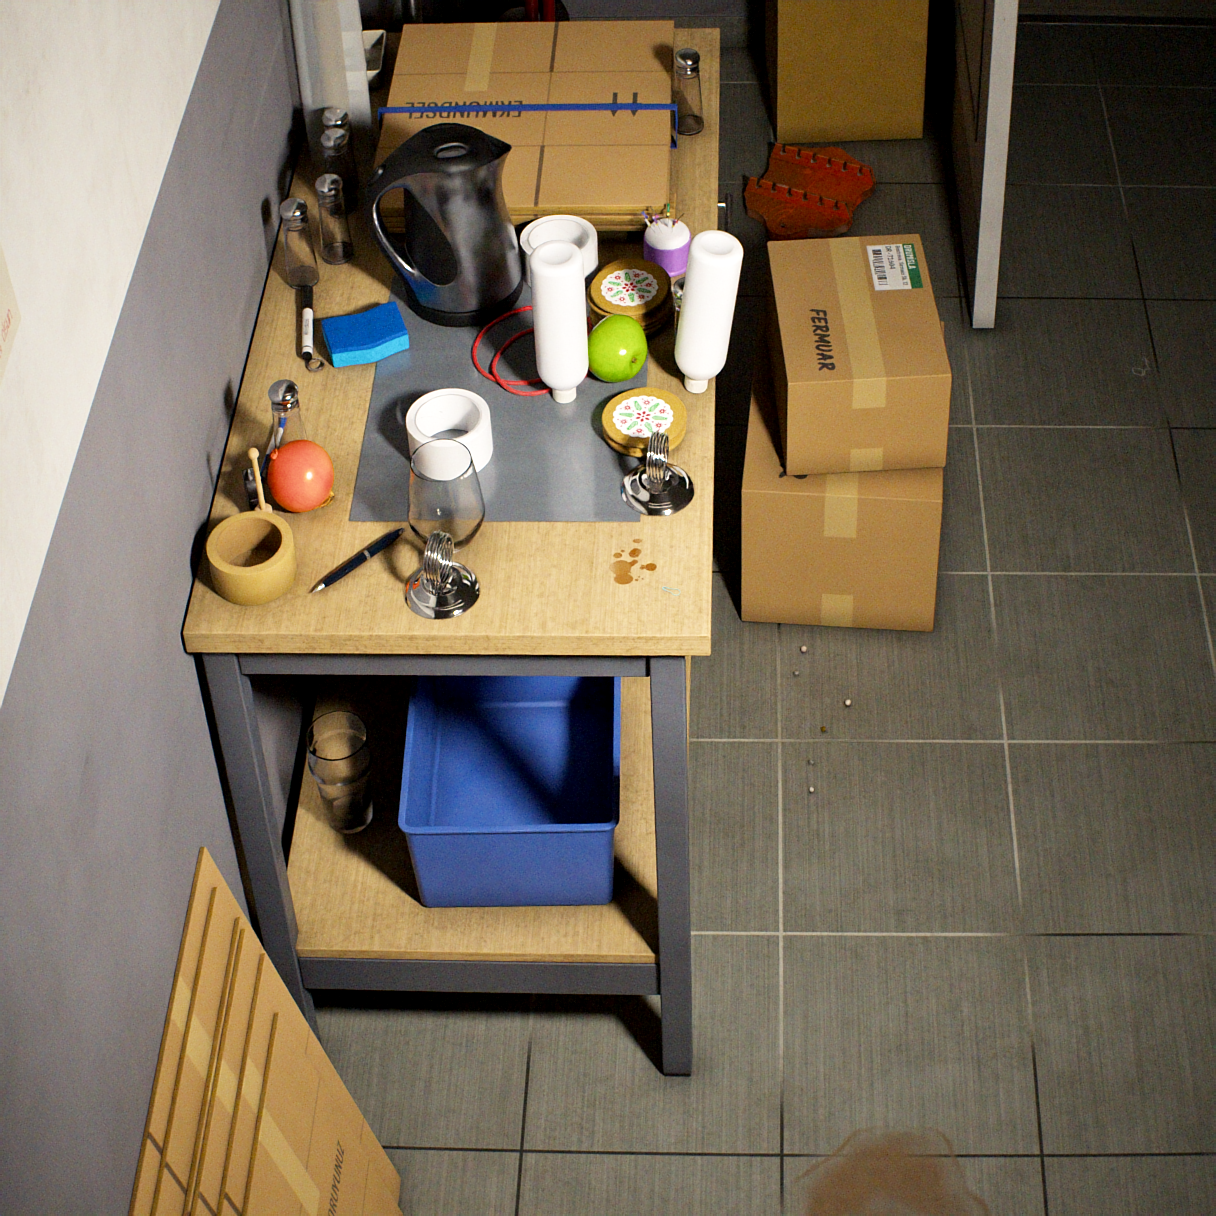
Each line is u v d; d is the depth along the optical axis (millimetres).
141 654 2412
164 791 2509
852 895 3309
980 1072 3090
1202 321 4183
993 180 3967
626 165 3059
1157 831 3364
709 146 3190
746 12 4828
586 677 3225
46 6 2040
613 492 2703
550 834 2905
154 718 2466
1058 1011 3153
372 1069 3133
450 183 2812
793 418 3460
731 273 2688
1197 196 4455
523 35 3298
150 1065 2438
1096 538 3797
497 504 2696
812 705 3566
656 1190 2986
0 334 1919
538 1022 3178
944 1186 2970
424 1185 3004
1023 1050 3111
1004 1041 3123
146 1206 2362
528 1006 3197
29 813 2023
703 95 3280
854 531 3543
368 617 2578
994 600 3707
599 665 2616
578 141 3103
